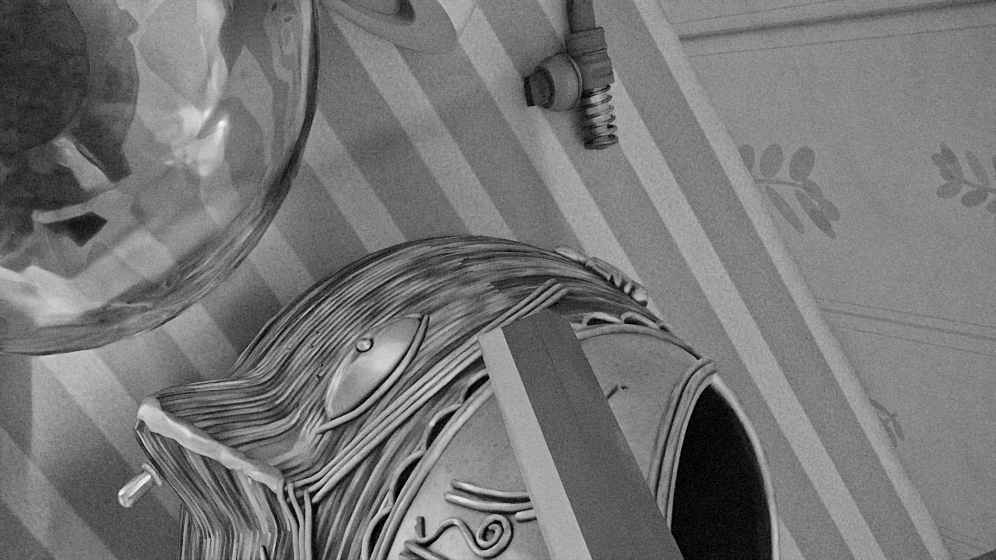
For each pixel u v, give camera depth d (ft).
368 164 0.960
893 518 1.268
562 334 0.458
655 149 1.083
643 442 0.584
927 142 1.353
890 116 1.373
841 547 1.238
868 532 1.253
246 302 0.926
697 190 1.109
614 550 0.365
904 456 1.851
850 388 1.221
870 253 1.576
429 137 0.981
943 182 1.376
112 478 0.893
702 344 1.130
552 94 0.990
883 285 1.600
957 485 1.785
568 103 0.997
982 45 1.200
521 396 0.434
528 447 0.412
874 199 1.495
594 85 1.007
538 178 1.031
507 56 1.006
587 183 1.054
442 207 0.993
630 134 1.070
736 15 1.472
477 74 0.995
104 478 0.890
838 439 1.221
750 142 1.625
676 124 1.091
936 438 1.745
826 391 1.207
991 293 1.437
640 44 1.065
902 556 1.280
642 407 0.609
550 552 0.442
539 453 0.408
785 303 1.171
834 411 1.214
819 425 1.207
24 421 0.860
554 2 1.021
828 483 1.221
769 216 1.158
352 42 0.943
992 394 1.568
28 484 0.866
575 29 1.008
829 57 1.389
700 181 1.110
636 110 1.070
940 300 1.524
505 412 0.430
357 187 0.957
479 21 0.991
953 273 1.469
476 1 0.841
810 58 1.416
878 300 1.632
